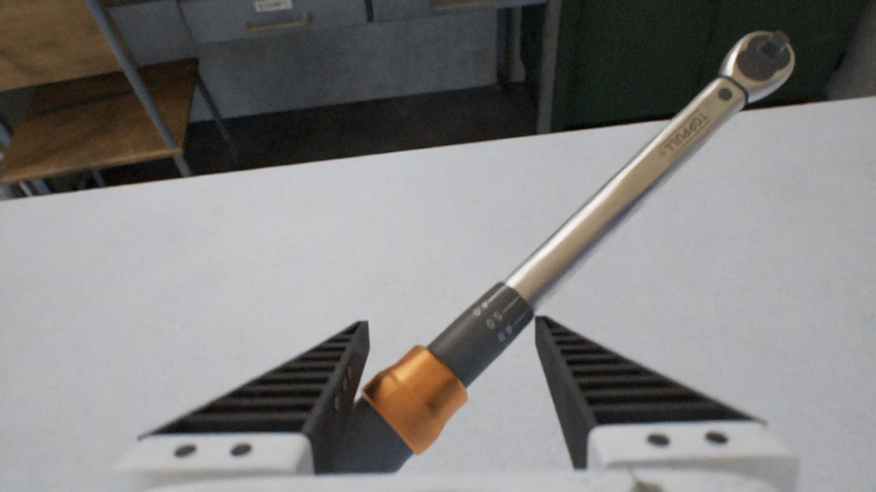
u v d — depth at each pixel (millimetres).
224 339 464
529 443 392
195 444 119
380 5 1273
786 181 545
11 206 590
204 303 490
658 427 119
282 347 455
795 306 452
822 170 552
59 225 566
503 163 587
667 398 136
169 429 127
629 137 602
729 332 440
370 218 546
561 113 1799
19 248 548
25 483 394
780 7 1622
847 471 366
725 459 108
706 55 1710
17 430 421
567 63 1674
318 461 128
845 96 1949
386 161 600
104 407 429
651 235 510
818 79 1823
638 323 450
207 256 526
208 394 432
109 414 425
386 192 568
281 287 496
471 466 384
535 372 427
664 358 429
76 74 1131
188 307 488
